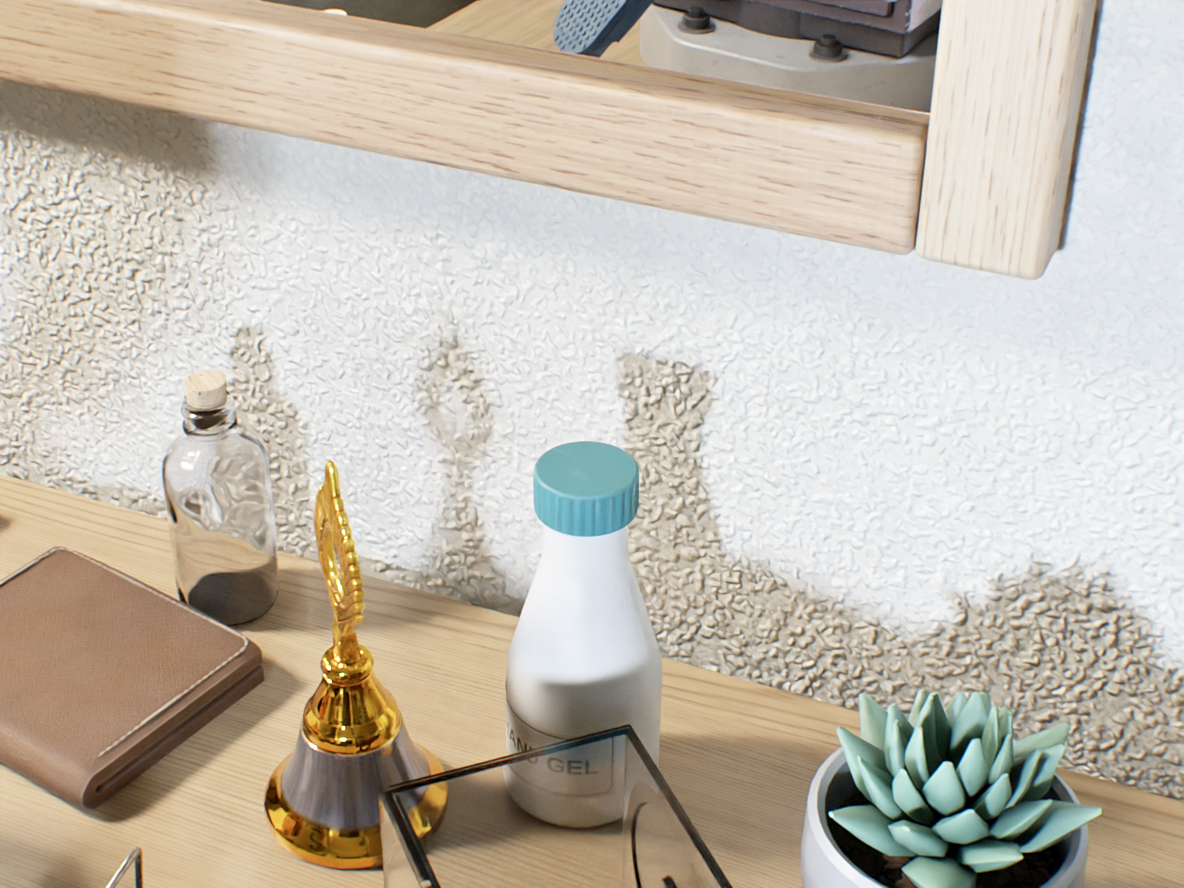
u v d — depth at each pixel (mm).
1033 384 644
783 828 672
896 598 710
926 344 653
